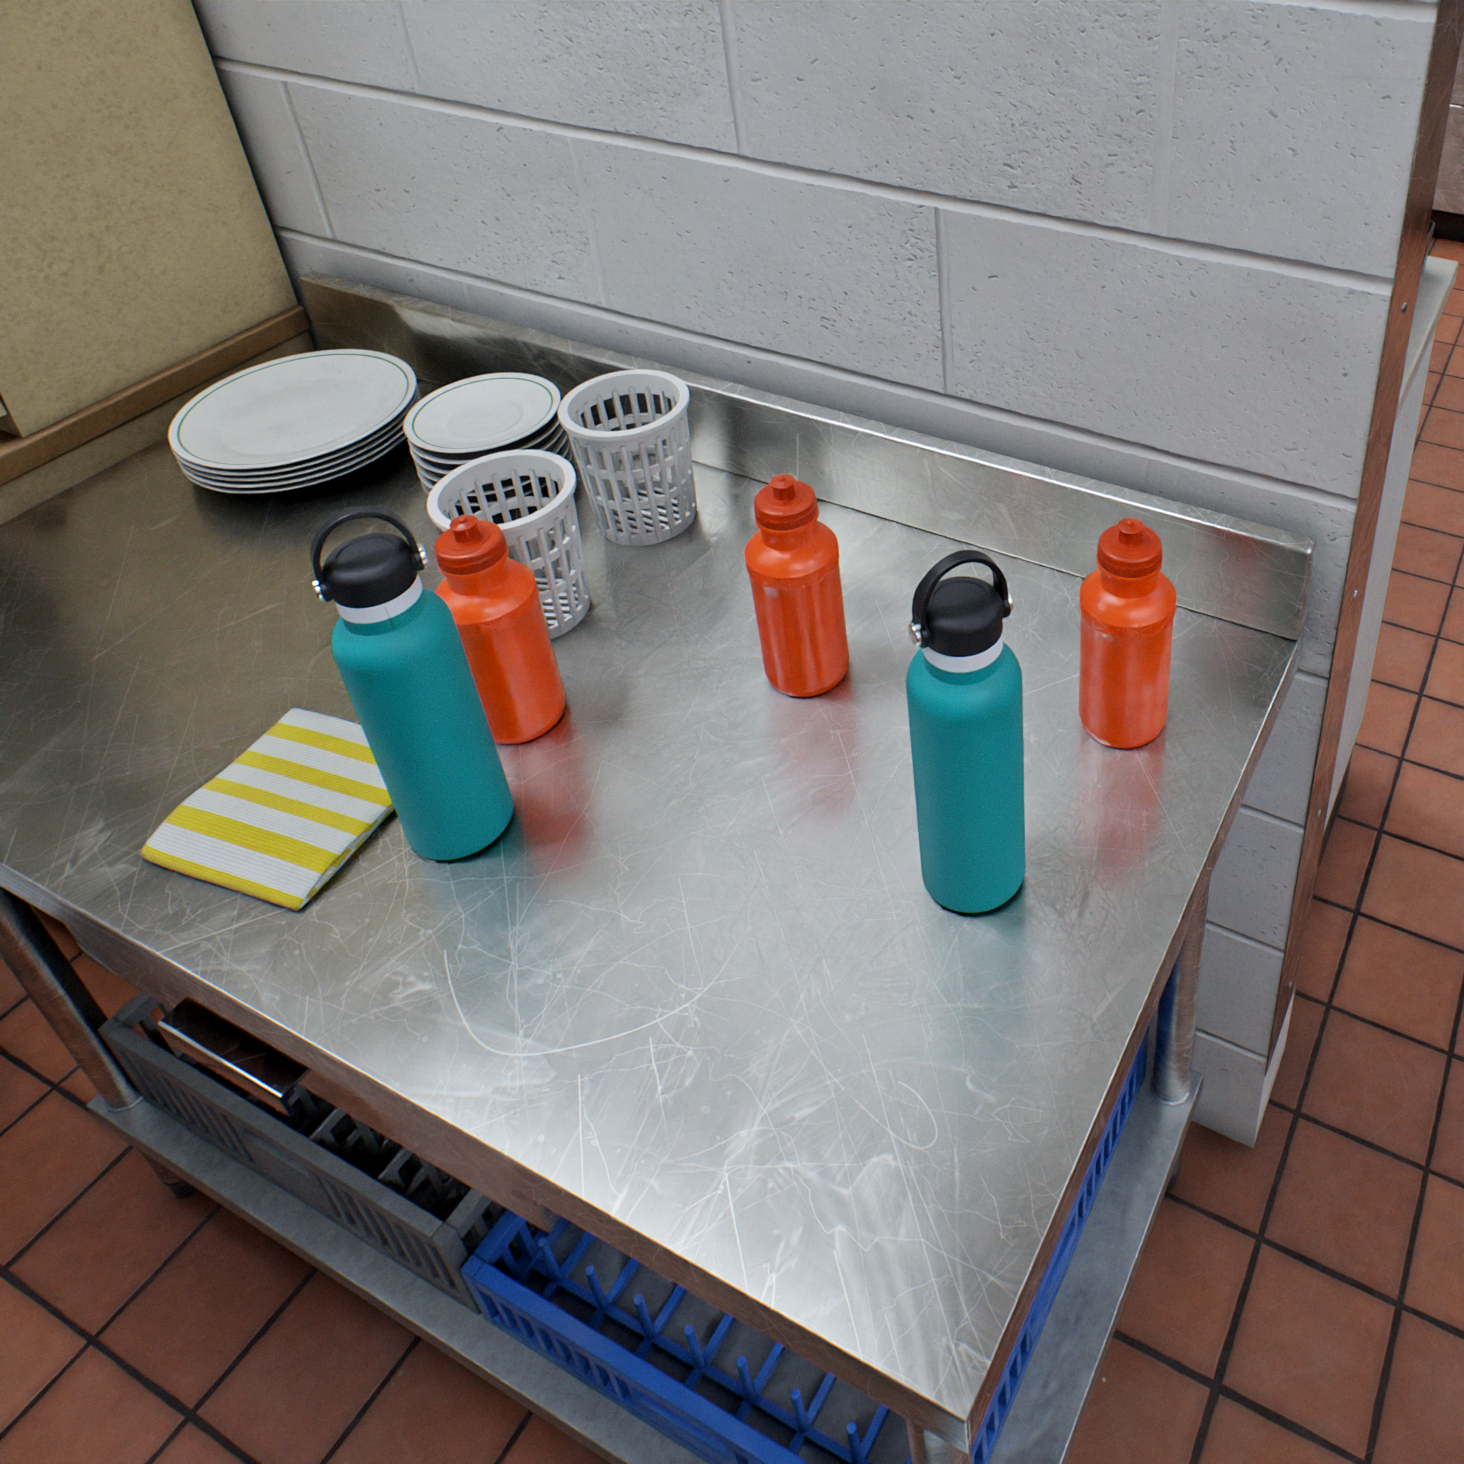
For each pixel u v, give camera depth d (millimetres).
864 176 1093
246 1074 882
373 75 1296
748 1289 676
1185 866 901
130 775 971
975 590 770
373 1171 1345
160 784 964
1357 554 1115
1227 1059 1502
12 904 1246
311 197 1441
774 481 962
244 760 975
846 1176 724
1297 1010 1724
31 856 909
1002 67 984
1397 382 1096
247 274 1467
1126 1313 1420
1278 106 905
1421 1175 1544
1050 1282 1226
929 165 1058
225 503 1264
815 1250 692
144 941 852
